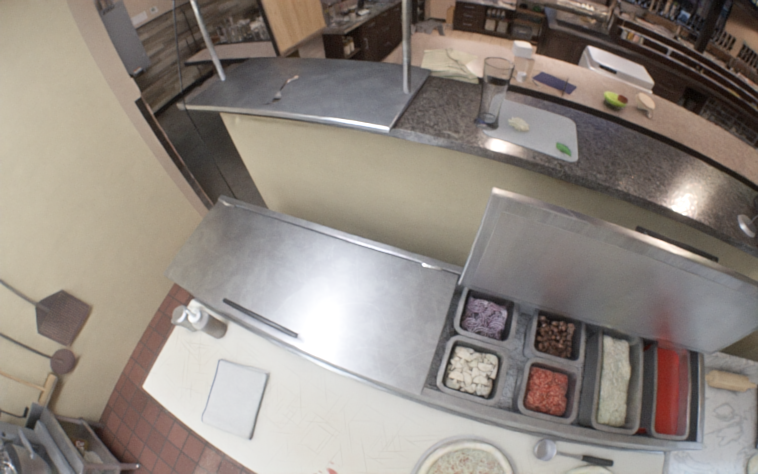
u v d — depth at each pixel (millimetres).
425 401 819
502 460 679
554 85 1615
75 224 1159
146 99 3406
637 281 534
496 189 533
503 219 560
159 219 1787
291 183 1299
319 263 863
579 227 500
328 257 874
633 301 585
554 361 754
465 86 798
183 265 865
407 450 730
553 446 690
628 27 2507
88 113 1055
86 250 1261
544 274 638
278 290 814
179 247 2036
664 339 645
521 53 1575
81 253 1229
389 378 676
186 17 3356
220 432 739
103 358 1443
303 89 778
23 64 565
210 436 728
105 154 1249
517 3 4219
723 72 2144
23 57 547
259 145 1145
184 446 1374
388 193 1120
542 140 645
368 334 741
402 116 703
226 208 1001
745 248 472
